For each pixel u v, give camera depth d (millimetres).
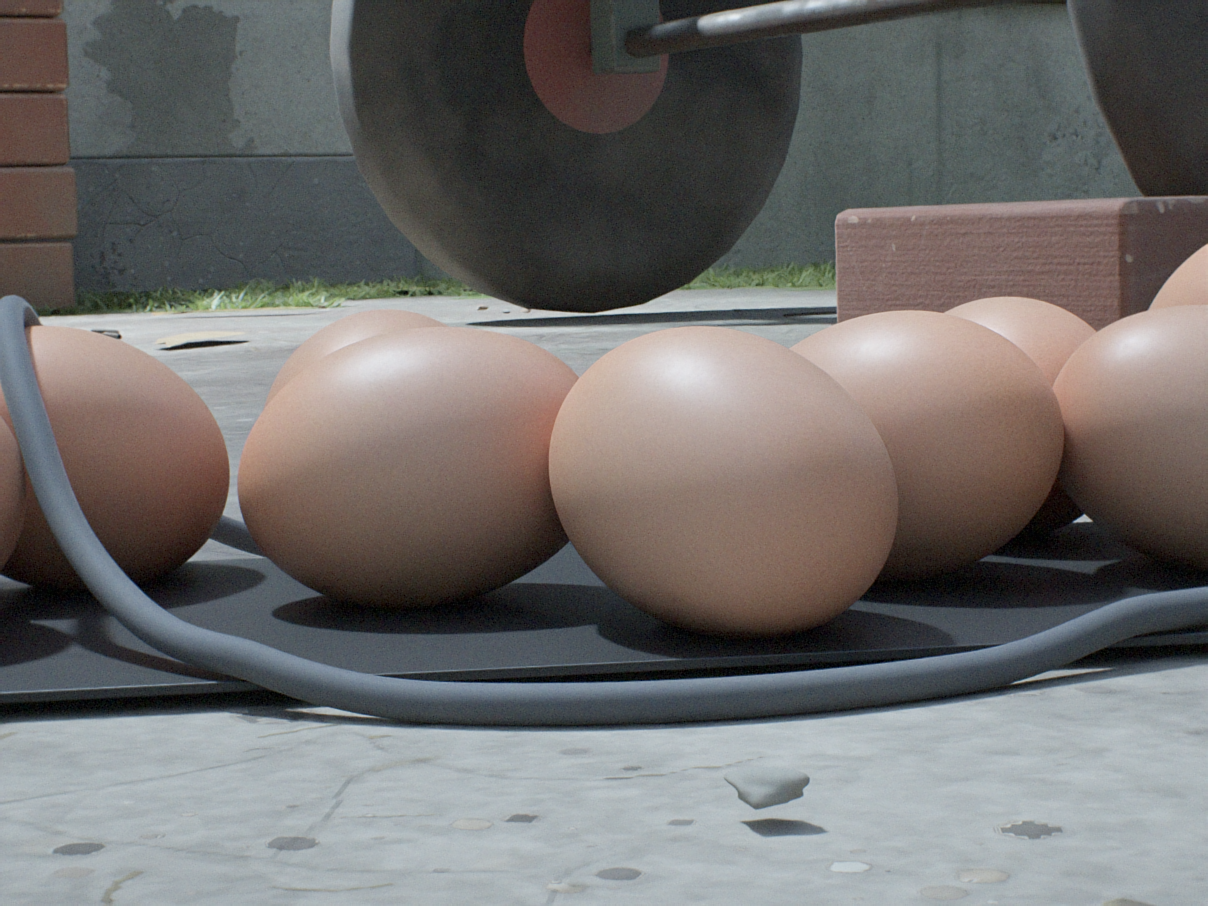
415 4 1665
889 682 309
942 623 348
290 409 364
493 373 363
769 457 324
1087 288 931
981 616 353
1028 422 368
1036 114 3516
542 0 1723
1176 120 1022
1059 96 3536
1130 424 372
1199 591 338
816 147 3323
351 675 311
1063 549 414
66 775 284
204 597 388
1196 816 249
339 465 357
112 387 387
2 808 268
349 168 2949
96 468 382
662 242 1779
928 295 1026
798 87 1845
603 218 1758
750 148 1813
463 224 1696
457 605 374
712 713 303
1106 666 334
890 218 1048
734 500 324
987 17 3460
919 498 367
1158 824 246
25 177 2231
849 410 334
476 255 1711
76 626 365
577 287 1749
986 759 278
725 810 258
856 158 3358
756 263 3284
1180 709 304
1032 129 3514
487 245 1707
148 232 2824
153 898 229
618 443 334
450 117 1688
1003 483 367
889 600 368
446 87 1686
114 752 296
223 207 2870
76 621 369
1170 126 1024
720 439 326
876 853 238
